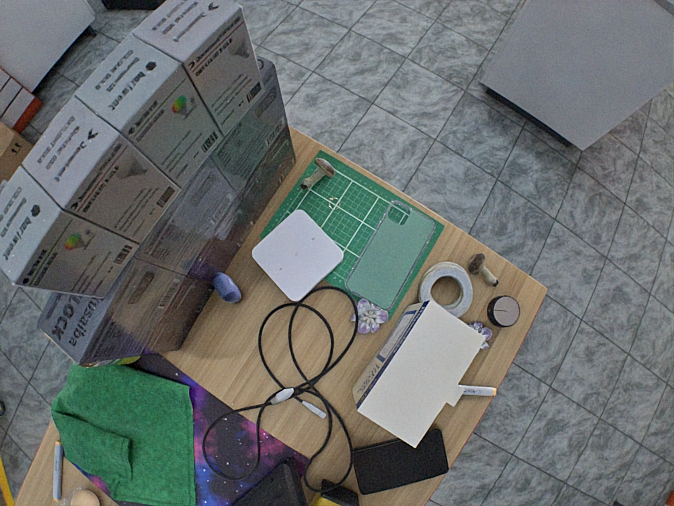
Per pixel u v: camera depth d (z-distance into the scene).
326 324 0.548
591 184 1.590
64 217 0.210
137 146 0.239
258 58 0.354
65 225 0.215
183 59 0.224
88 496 0.463
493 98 1.657
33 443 1.309
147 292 0.364
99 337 0.312
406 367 0.404
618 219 1.561
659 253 1.536
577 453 1.360
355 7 1.745
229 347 0.543
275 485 0.458
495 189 1.569
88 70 1.662
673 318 1.476
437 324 0.413
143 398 0.501
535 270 1.506
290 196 0.584
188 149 0.297
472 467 1.352
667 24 0.790
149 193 0.284
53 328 0.300
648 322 1.471
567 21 1.037
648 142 1.652
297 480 0.457
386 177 1.566
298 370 0.534
